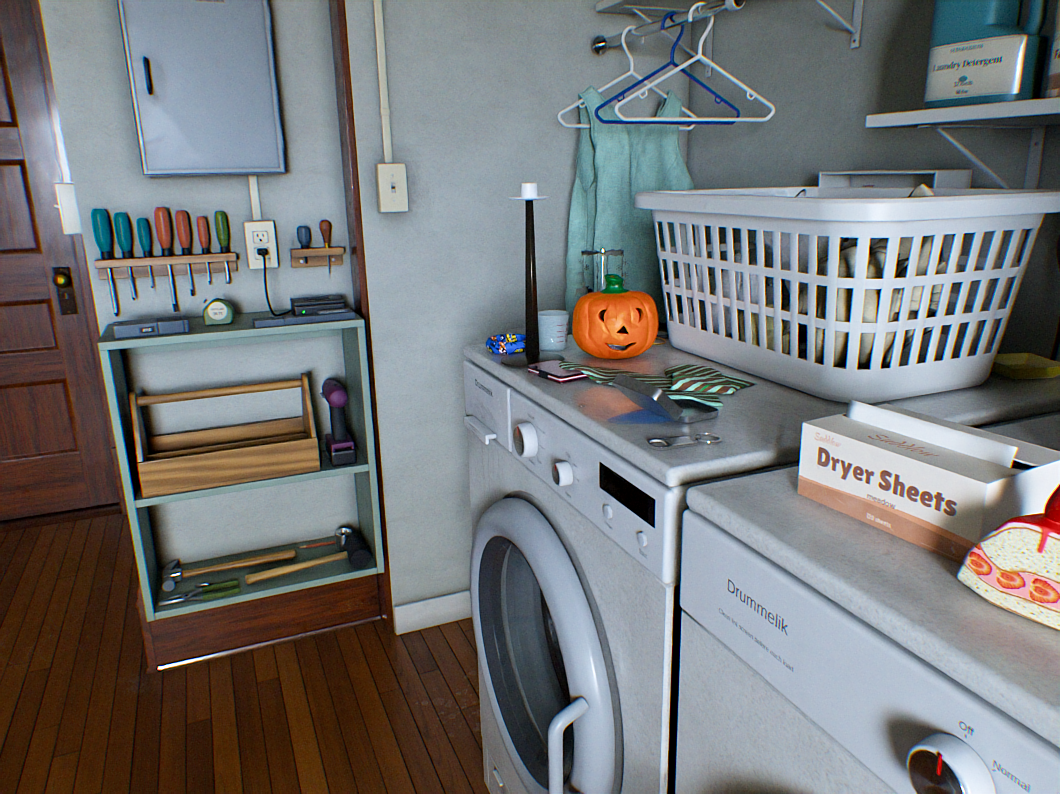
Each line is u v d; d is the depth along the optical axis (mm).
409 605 2268
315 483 2198
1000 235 979
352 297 2110
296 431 2096
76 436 3108
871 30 1623
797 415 975
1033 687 462
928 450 646
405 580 2261
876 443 665
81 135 1781
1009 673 475
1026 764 457
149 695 2035
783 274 1037
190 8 1718
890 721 551
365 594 2322
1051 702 449
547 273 2195
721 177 2139
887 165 1629
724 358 1212
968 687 491
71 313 2992
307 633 2274
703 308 1413
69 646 2257
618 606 961
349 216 2010
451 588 2327
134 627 2345
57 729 1915
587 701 995
